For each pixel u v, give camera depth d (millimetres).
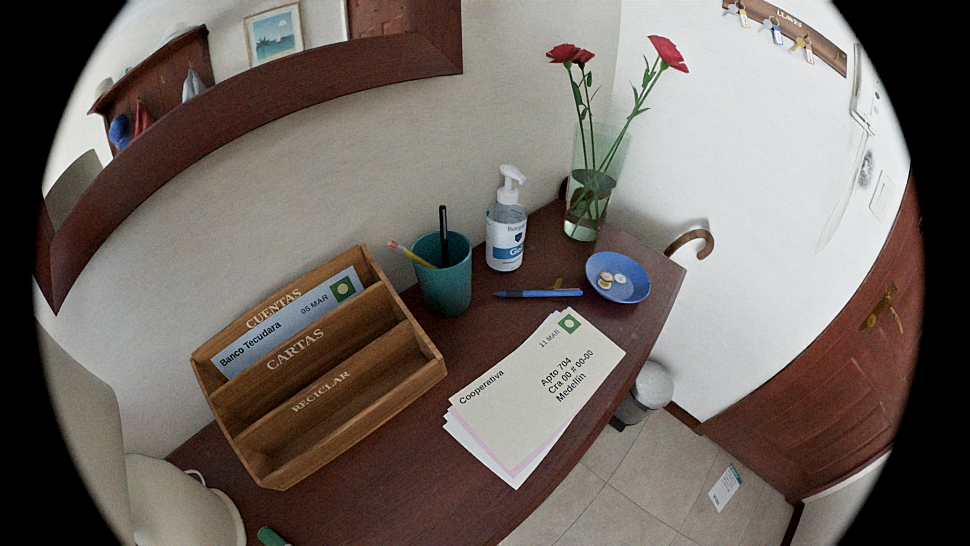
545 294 404
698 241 596
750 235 459
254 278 240
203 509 101
